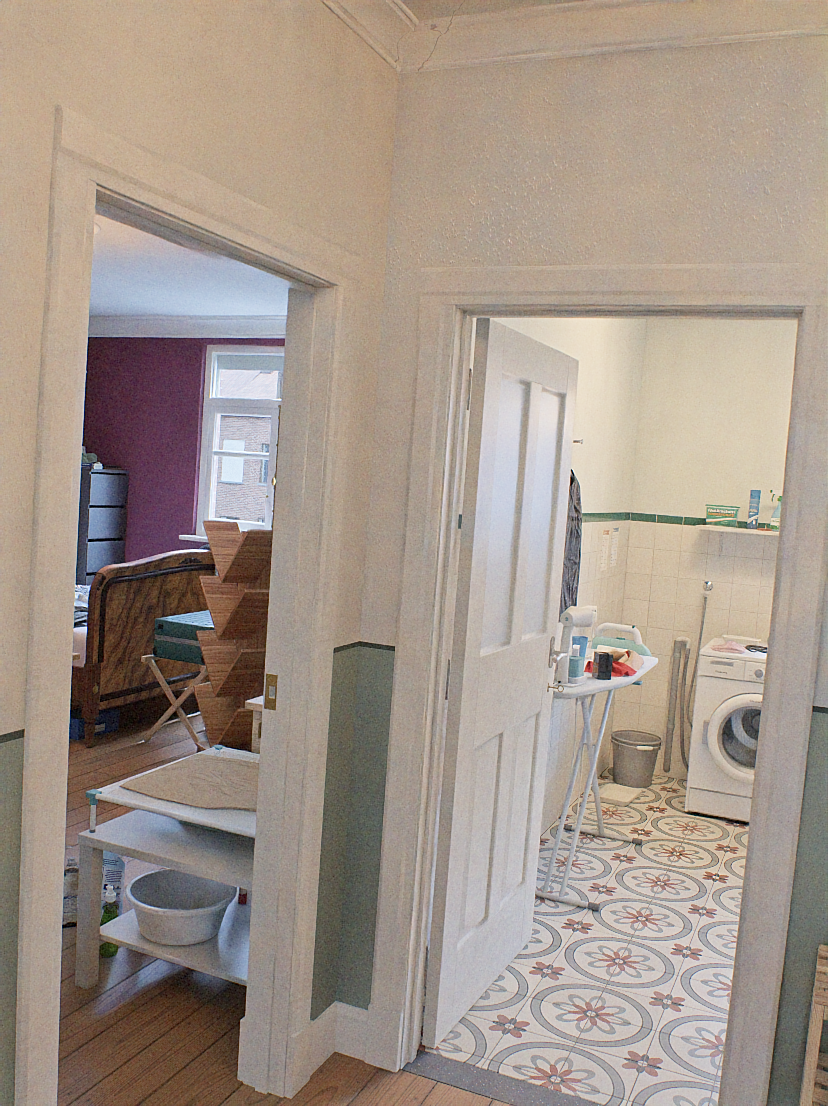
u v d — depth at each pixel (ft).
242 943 10.081
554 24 7.921
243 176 6.697
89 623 18.030
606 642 15.530
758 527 18.245
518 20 7.953
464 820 9.416
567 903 12.904
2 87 4.797
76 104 5.253
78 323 5.354
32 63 4.950
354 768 9.046
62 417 5.315
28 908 5.418
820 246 7.339
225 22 6.346
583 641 14.227
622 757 18.226
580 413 15.144
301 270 7.455
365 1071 8.904
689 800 16.832
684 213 7.720
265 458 26.014
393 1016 8.899
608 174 7.942
